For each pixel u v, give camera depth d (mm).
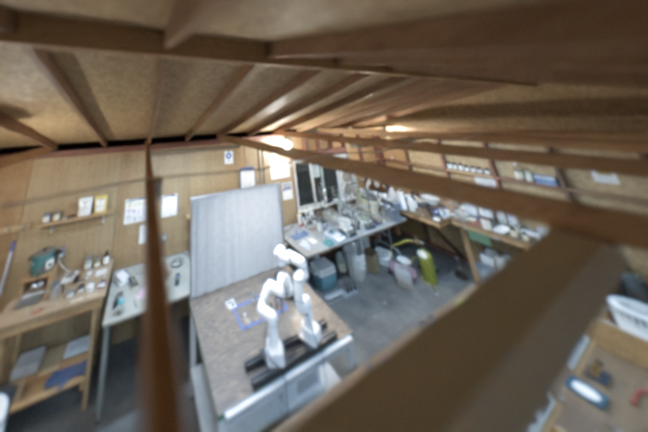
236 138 2816
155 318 292
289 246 3484
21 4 674
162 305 313
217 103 1979
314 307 2008
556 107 2872
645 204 2327
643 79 1058
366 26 639
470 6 411
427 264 3143
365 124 4699
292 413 1637
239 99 2151
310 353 1609
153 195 769
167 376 226
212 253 2327
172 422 192
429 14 479
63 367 1990
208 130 3290
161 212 2912
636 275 2240
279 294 1762
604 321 1496
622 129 2466
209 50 1100
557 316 371
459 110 3760
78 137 2612
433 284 3071
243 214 2576
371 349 2260
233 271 2366
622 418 1145
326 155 1403
